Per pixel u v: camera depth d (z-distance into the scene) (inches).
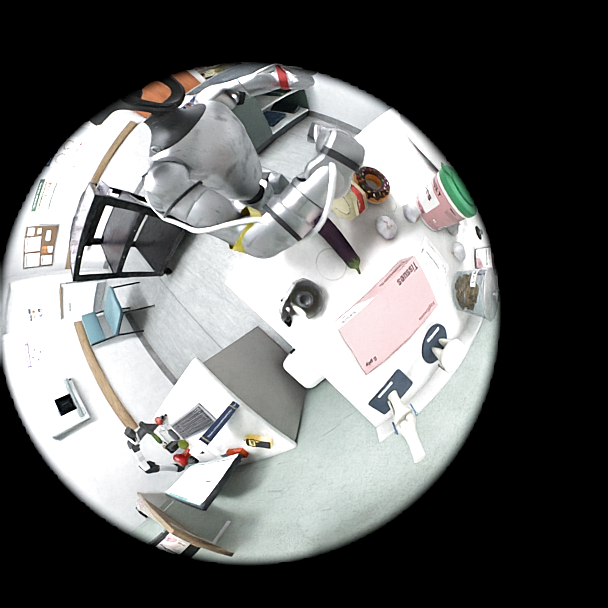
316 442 19.66
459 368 5.39
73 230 25.84
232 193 12.37
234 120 6.20
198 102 4.38
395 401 9.50
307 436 23.10
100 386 40.39
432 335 8.53
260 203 18.10
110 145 26.26
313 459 16.30
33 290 33.60
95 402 34.73
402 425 6.38
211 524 9.84
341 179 4.92
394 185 7.91
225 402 25.38
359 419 16.40
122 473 22.01
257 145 36.62
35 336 23.70
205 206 7.86
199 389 26.96
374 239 10.43
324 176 5.06
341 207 9.60
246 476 22.28
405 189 7.42
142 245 57.78
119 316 53.59
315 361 13.99
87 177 30.85
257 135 32.08
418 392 9.58
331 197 5.60
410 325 8.12
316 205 6.52
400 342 8.60
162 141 5.32
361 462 9.59
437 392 6.95
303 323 13.94
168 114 3.52
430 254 7.75
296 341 14.37
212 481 16.16
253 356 38.63
